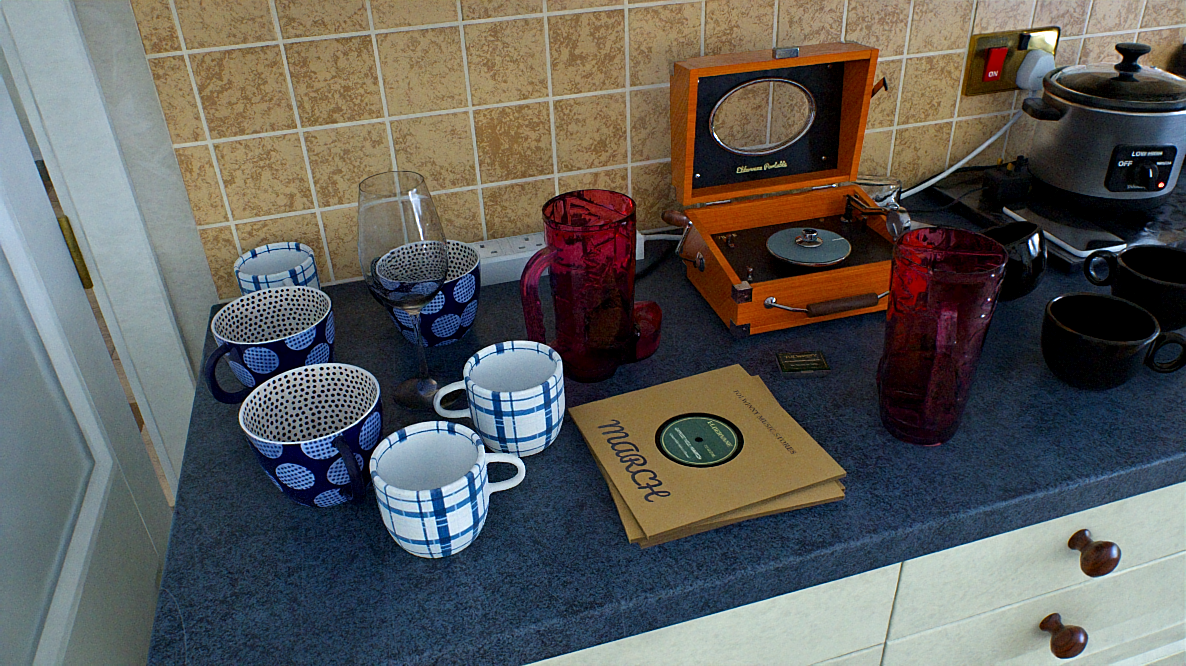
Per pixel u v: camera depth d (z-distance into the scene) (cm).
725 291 93.4
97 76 90.3
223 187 99.7
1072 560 83.6
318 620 63.0
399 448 69.7
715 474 73.1
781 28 109.5
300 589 65.6
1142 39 126.5
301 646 61.0
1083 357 79.7
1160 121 103.9
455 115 103.1
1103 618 91.3
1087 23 122.6
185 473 78.0
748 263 96.7
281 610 63.9
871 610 77.8
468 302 92.6
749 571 65.6
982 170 130.1
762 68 94.5
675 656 72.9
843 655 80.6
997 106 125.0
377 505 73.4
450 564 67.3
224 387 89.8
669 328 96.5
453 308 91.3
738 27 107.8
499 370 81.4
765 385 84.8
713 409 81.0
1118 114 104.5
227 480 76.9
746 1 106.4
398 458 69.9
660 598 64.0
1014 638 87.8
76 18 86.5
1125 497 75.4
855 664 81.5
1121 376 79.9
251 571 67.4
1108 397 82.3
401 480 71.0
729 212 102.9
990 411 81.2
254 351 80.5
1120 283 91.0
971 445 77.1
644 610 64.1
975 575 79.9
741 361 90.2
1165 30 126.9
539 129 107.0
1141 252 94.5
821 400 83.8
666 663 73.0
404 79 99.4
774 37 110.0
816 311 90.9
